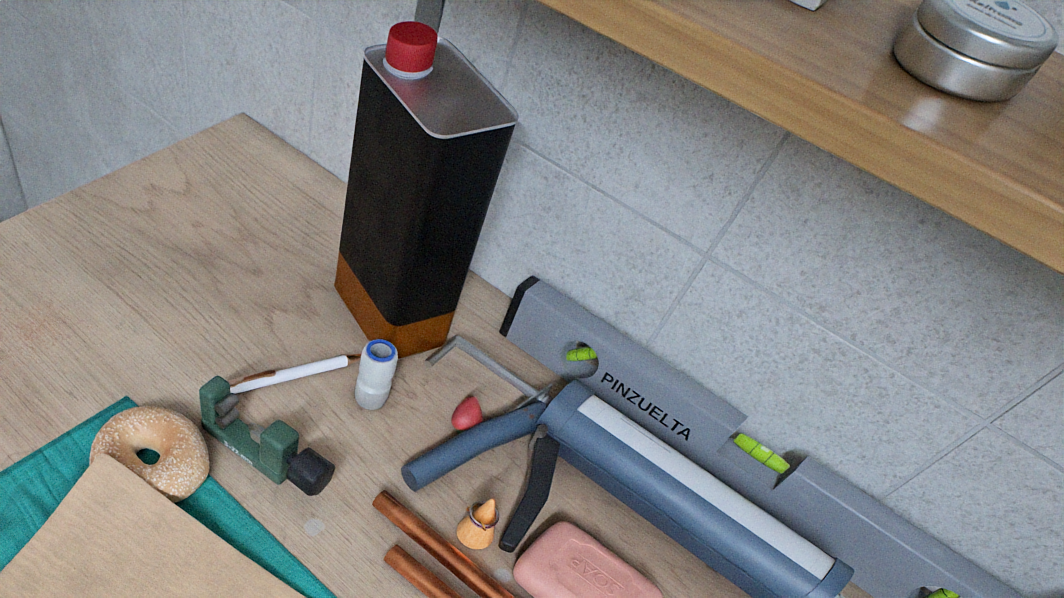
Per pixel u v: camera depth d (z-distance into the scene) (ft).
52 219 2.182
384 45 1.581
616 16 1.103
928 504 1.620
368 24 1.957
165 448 1.696
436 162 1.473
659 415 1.823
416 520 1.671
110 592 1.563
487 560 1.686
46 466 1.737
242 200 2.276
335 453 1.811
